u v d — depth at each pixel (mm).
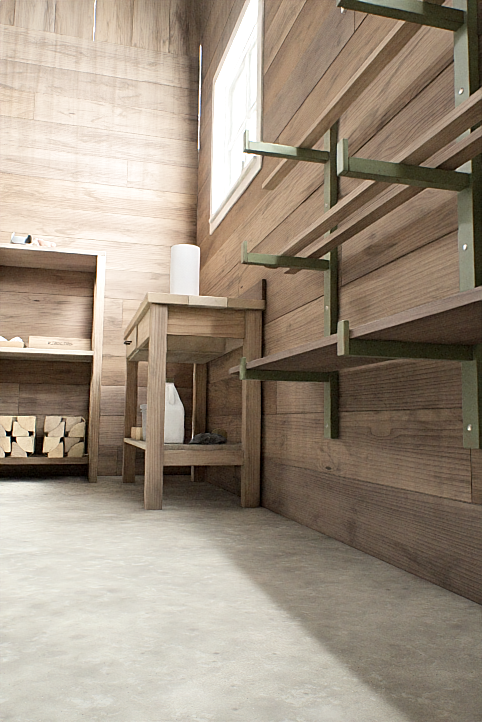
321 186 2069
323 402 1970
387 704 762
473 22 1269
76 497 2776
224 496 2889
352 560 1566
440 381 1349
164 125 4235
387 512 1548
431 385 1382
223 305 2551
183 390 4087
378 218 1524
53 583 1306
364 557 1603
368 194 1366
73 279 3967
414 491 1437
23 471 3771
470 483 1237
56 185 4000
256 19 3133
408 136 1529
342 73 1939
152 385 2459
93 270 3944
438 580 1325
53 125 4033
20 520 2120
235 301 2566
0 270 3853
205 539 1821
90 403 3841
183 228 4198
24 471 3773
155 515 2274
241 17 3189
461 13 1275
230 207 3261
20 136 3970
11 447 3414
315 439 2027
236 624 1057
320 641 980
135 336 3056
